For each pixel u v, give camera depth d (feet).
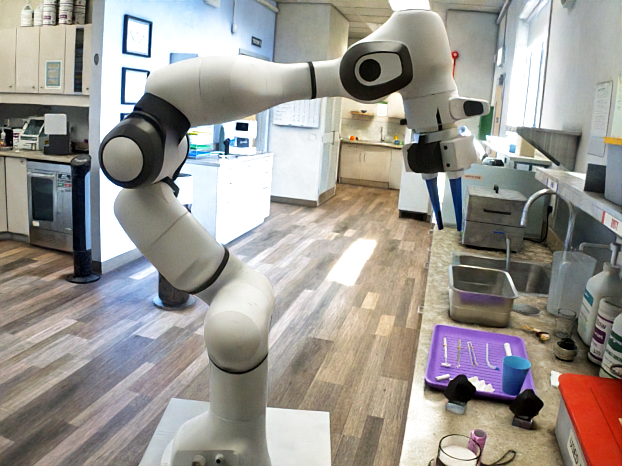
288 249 18.027
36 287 12.413
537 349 4.327
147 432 7.329
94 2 12.549
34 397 7.774
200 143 18.930
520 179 8.803
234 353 2.590
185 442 3.016
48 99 15.765
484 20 22.372
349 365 10.029
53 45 15.300
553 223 8.219
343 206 26.969
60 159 14.733
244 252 17.228
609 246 4.388
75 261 13.124
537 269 7.083
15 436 6.724
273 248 18.001
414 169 2.589
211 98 2.498
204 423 3.055
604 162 5.807
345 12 26.091
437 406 3.366
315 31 24.519
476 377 3.714
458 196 2.601
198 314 11.878
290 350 10.485
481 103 2.454
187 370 9.298
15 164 15.352
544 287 6.607
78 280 13.044
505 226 7.599
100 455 6.655
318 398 8.750
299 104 25.329
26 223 15.630
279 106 25.617
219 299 2.742
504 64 18.615
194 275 2.780
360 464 7.047
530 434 3.052
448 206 9.228
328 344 10.897
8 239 16.177
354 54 2.412
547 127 9.554
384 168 34.039
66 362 9.031
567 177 4.352
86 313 11.261
